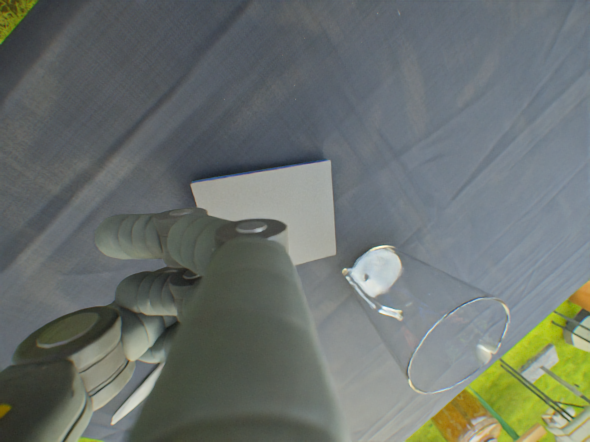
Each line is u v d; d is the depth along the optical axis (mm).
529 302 406
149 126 161
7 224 158
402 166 231
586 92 265
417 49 194
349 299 277
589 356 2768
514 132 257
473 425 1475
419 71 201
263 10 155
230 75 163
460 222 284
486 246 316
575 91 260
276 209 195
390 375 364
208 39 152
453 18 193
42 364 53
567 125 276
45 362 54
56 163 154
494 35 209
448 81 212
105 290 193
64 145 152
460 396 1626
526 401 2718
